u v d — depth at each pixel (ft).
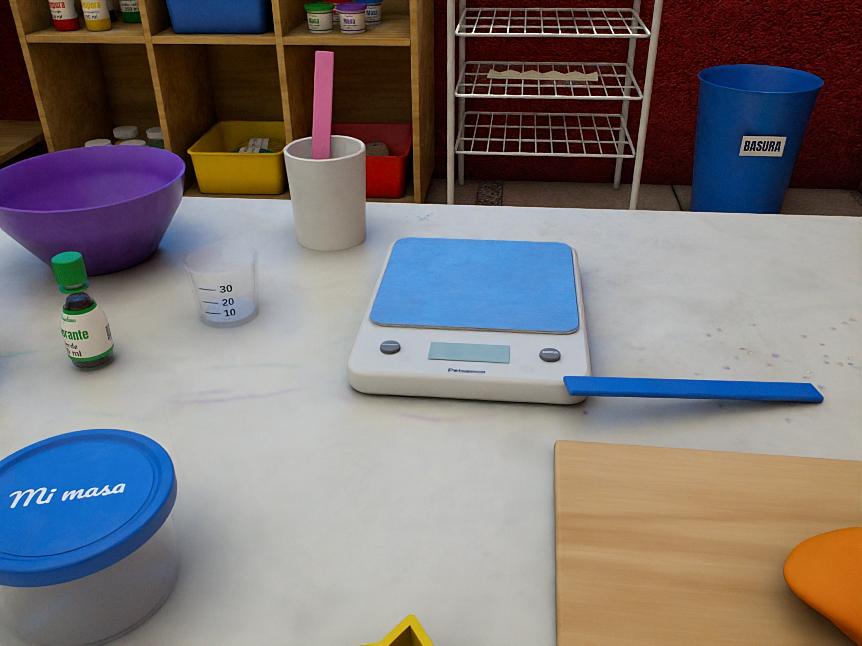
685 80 7.260
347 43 6.214
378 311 1.770
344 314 1.904
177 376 1.683
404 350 1.643
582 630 1.086
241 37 6.283
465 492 1.363
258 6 6.238
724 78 6.849
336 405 1.586
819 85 6.298
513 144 7.736
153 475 1.146
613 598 1.132
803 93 6.071
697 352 1.738
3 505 1.095
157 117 7.882
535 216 2.409
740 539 1.226
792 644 1.062
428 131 7.148
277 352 1.760
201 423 1.541
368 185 6.879
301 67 6.828
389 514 1.320
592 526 1.254
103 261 2.044
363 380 1.586
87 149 2.299
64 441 1.212
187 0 6.248
